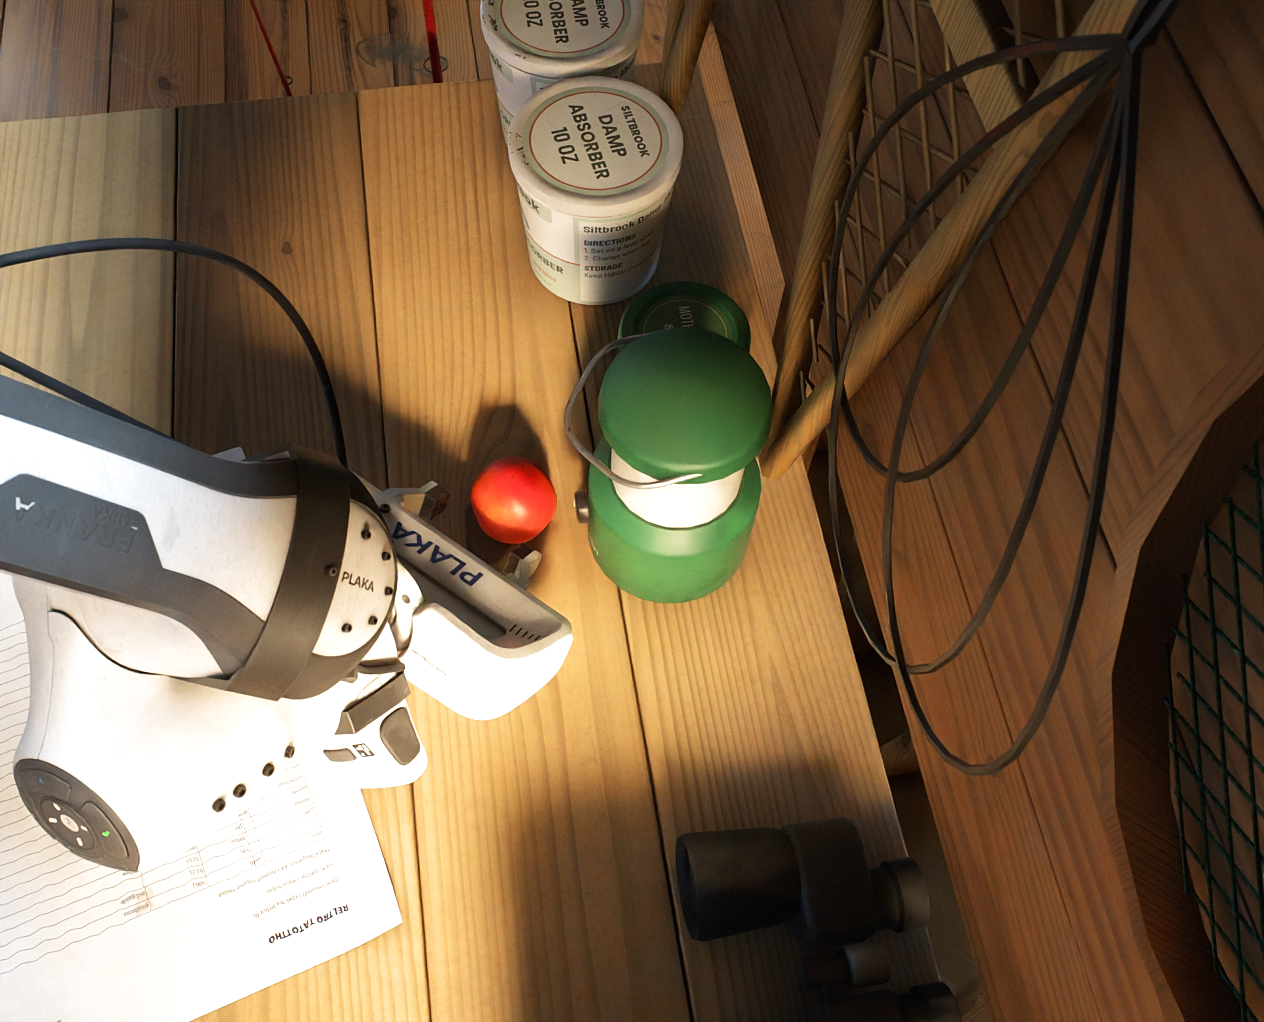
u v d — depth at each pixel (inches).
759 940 27.64
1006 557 13.50
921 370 15.20
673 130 32.77
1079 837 19.86
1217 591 15.12
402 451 33.38
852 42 20.54
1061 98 14.50
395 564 20.47
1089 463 17.95
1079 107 10.98
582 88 33.47
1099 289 17.04
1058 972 21.37
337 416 23.73
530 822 28.73
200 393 34.05
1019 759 21.89
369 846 28.28
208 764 21.30
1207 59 13.99
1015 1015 23.66
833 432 19.20
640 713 30.18
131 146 38.28
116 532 16.61
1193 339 14.96
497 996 26.91
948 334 22.69
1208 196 14.29
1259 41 13.06
